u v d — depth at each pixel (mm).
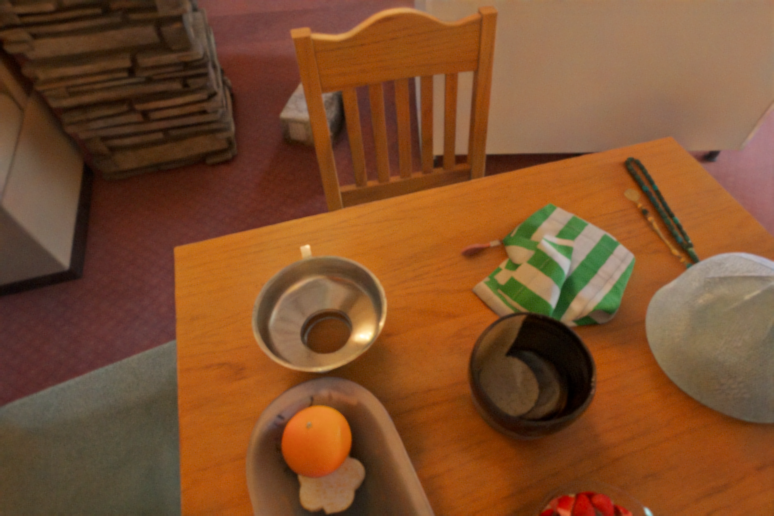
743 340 440
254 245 603
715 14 1344
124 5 1303
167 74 1469
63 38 1315
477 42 813
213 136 1701
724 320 450
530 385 481
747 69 1497
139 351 1316
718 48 1431
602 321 537
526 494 434
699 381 475
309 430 383
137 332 1351
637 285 578
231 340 522
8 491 682
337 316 536
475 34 802
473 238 617
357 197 977
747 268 460
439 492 433
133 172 1713
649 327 535
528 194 669
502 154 1852
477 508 426
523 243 584
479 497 432
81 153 1652
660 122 1651
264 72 2162
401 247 606
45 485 683
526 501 430
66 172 1511
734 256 486
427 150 951
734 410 475
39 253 1296
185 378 494
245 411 474
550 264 542
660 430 472
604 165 710
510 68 1448
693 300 475
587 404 399
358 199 982
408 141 922
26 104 1392
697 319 467
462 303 557
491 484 438
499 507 427
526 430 393
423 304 555
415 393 490
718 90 1555
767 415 469
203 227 1593
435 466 447
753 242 624
